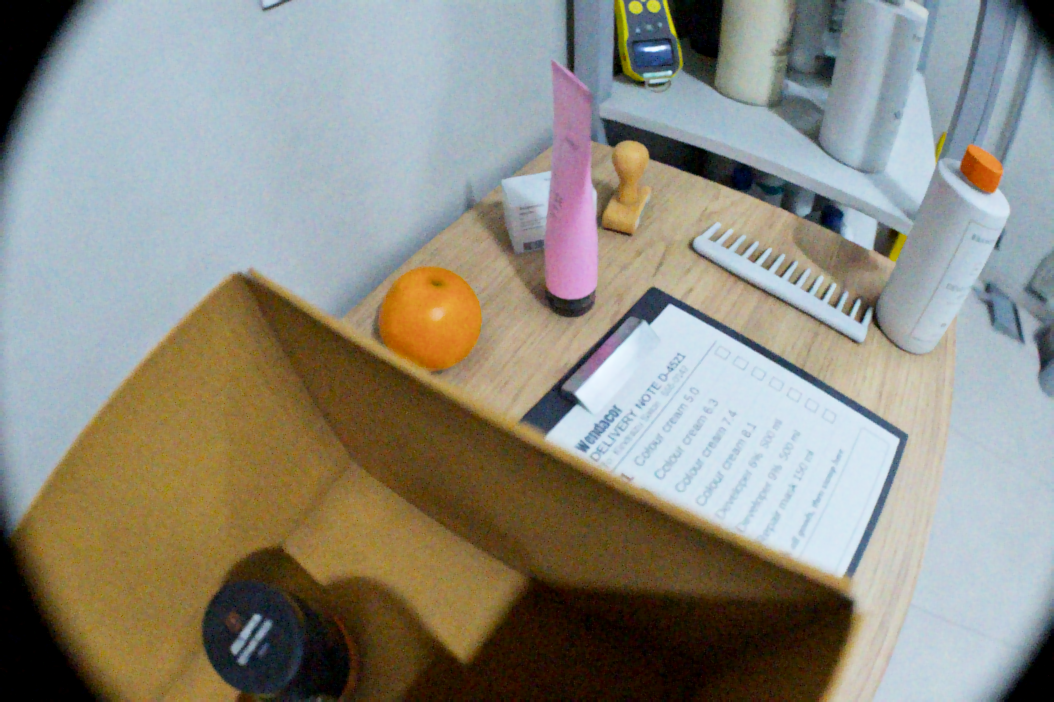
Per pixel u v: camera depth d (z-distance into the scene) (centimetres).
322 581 27.2
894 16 33.5
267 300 19.9
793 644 13.7
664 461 31.7
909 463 30.5
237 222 30.1
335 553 28.4
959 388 135.5
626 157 42.1
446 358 34.1
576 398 34.1
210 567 22.9
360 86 33.7
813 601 12.2
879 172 47.3
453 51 39.7
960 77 125.8
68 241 19.1
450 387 15.7
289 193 32.9
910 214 42.8
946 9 111.9
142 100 20.0
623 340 36.6
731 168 93.3
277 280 35.3
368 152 37.6
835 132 46.8
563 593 25.9
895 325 36.5
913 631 90.2
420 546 28.9
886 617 23.8
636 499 13.3
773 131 52.1
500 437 15.2
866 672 21.7
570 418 34.0
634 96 56.9
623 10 52.8
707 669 23.5
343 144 35.1
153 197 23.6
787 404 33.9
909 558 26.0
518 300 41.5
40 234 17.1
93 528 15.2
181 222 26.1
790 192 108.0
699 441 32.5
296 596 21.2
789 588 12.4
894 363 36.2
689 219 47.7
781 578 12.2
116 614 16.6
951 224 28.1
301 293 37.9
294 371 25.1
